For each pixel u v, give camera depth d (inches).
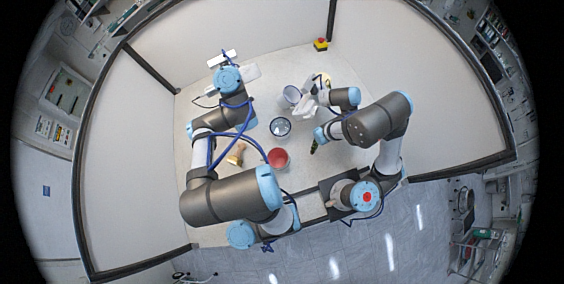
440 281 24.84
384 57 17.95
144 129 21.58
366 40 19.86
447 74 8.07
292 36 29.70
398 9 9.56
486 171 30.77
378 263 41.00
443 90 9.64
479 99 4.59
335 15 23.62
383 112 9.26
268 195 7.79
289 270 46.49
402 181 20.66
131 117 18.52
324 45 29.32
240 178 8.43
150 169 21.05
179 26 18.77
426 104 13.42
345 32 24.25
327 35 30.25
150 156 21.87
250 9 20.78
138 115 20.37
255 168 8.87
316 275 44.32
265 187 7.83
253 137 27.41
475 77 4.20
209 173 9.77
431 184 44.89
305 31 28.77
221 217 8.08
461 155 8.83
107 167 12.13
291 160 25.35
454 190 39.91
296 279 44.90
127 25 21.58
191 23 19.37
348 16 20.19
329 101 18.41
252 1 19.13
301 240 49.50
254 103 29.36
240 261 49.74
